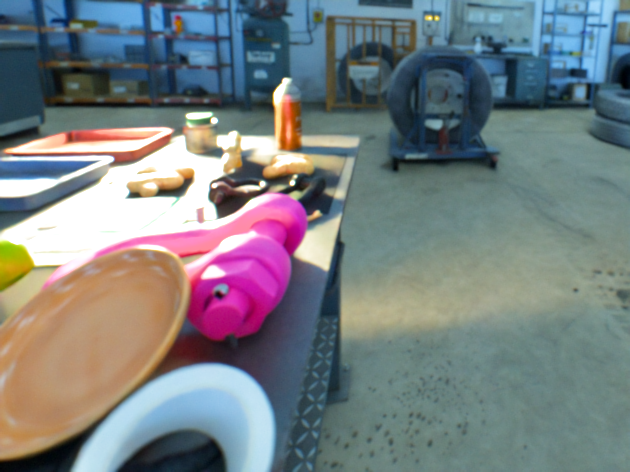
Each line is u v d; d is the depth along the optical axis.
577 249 1.994
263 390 0.325
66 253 0.492
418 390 1.167
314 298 0.439
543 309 1.541
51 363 0.310
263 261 0.385
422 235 2.066
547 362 1.289
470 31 5.995
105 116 4.323
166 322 0.337
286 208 0.488
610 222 2.309
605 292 1.662
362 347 1.317
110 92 5.050
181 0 4.803
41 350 0.318
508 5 6.044
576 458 0.996
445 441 1.024
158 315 0.342
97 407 0.287
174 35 4.756
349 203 2.411
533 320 1.478
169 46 5.155
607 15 6.450
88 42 5.014
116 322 0.335
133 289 0.359
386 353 1.297
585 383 1.216
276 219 0.485
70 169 0.756
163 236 0.464
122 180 0.735
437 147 3.254
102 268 0.366
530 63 5.611
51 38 4.925
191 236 0.467
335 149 0.990
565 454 1.005
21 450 0.255
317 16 5.384
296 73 5.607
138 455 0.272
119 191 0.687
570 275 1.771
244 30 4.560
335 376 1.136
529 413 1.111
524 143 3.963
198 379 0.255
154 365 0.299
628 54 6.082
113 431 0.214
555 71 5.965
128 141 0.970
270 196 0.500
